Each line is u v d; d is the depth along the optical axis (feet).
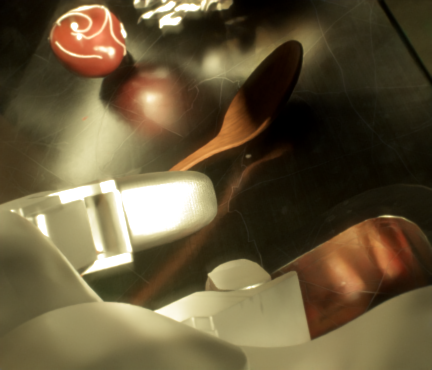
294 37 1.616
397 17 6.575
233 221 1.384
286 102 1.456
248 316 0.712
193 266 1.372
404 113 1.311
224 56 1.719
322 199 1.297
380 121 1.331
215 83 1.675
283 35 1.642
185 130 1.633
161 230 0.931
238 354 0.443
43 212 0.838
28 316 0.590
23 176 1.893
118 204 0.920
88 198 0.953
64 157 1.840
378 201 0.982
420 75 1.344
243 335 0.707
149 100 1.782
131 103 1.818
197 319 0.692
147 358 0.422
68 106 1.979
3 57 2.193
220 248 1.362
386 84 1.377
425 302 0.422
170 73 1.802
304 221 1.289
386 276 1.016
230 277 0.799
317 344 0.460
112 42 1.868
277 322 0.737
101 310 0.530
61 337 0.485
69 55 1.845
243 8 1.795
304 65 1.541
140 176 0.951
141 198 0.923
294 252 1.009
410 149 1.255
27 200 0.902
